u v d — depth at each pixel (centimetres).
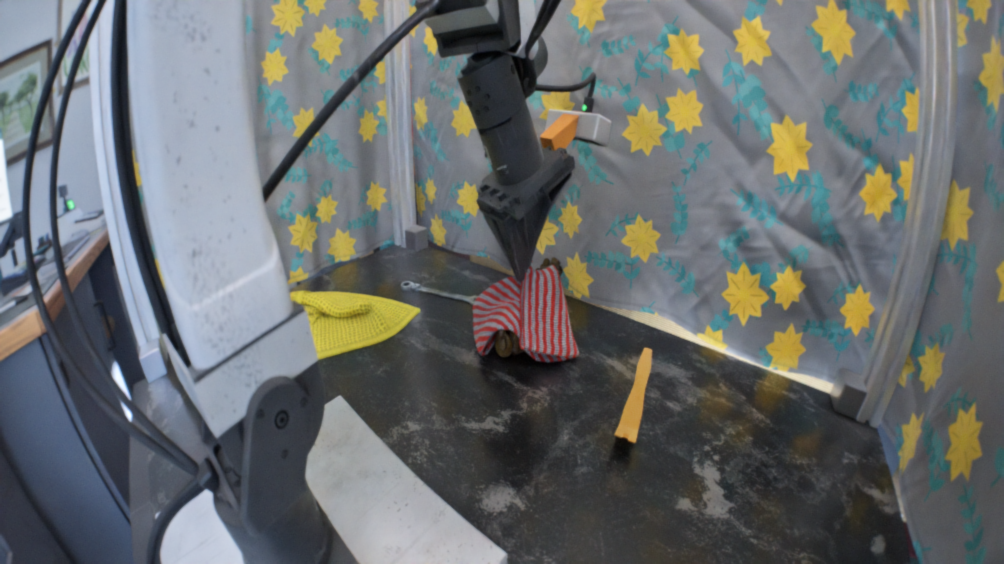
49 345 27.0
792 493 20.6
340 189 63.7
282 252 56.7
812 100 24.9
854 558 13.0
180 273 9.6
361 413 32.9
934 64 10.1
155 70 7.3
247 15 39.2
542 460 28.4
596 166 46.2
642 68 38.8
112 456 44.1
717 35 31.6
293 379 14.8
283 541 14.5
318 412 16.2
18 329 19.5
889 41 15.8
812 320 31.1
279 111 50.0
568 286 56.0
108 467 39.6
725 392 33.3
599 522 22.9
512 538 22.3
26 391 21.0
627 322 47.3
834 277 28.3
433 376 38.3
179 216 9.4
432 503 23.1
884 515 14.0
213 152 10.3
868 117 20.8
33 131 5.2
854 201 24.6
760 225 33.3
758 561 17.0
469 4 23.7
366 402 34.3
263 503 12.5
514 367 39.6
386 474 25.1
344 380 37.0
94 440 37.0
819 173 26.5
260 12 41.9
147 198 8.8
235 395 11.8
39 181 75.1
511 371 39.0
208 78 9.3
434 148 68.2
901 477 15.3
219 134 10.3
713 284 39.9
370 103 64.8
